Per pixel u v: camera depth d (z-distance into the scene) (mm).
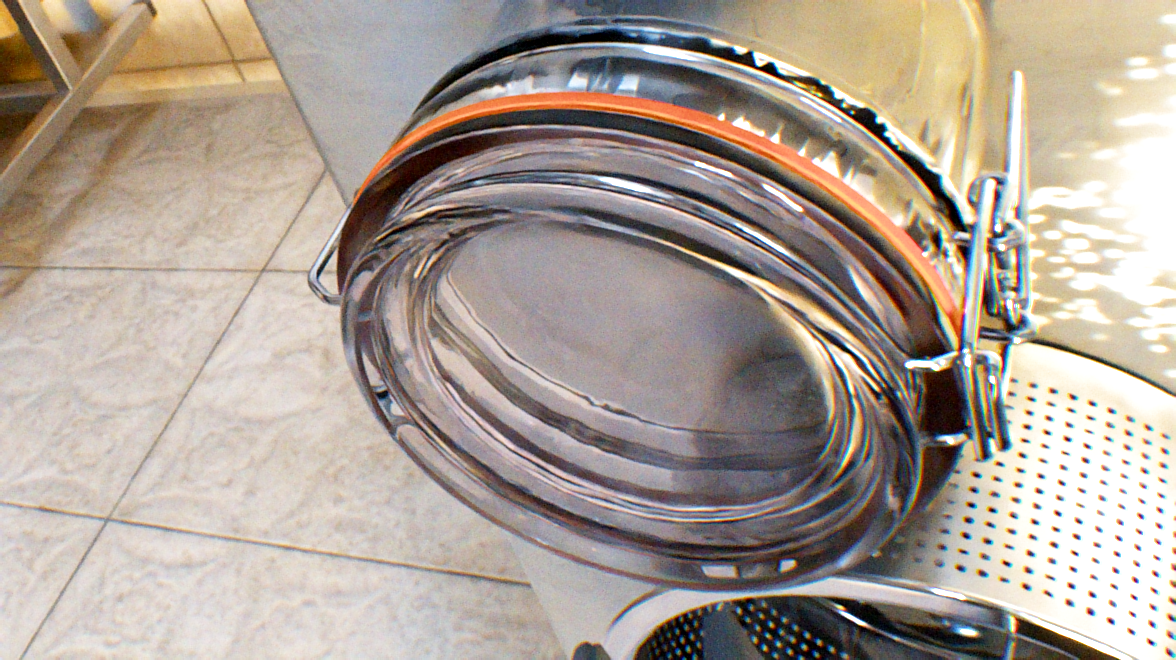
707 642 164
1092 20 250
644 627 305
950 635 374
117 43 1617
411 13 319
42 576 1198
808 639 381
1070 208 276
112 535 1200
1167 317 283
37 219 1666
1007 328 215
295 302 1341
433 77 328
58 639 1134
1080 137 265
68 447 1316
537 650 944
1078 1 249
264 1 337
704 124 195
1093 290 286
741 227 193
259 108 1649
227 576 1110
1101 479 276
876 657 381
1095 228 276
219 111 1683
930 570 267
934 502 277
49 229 1637
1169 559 268
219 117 1672
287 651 1030
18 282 1576
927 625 376
